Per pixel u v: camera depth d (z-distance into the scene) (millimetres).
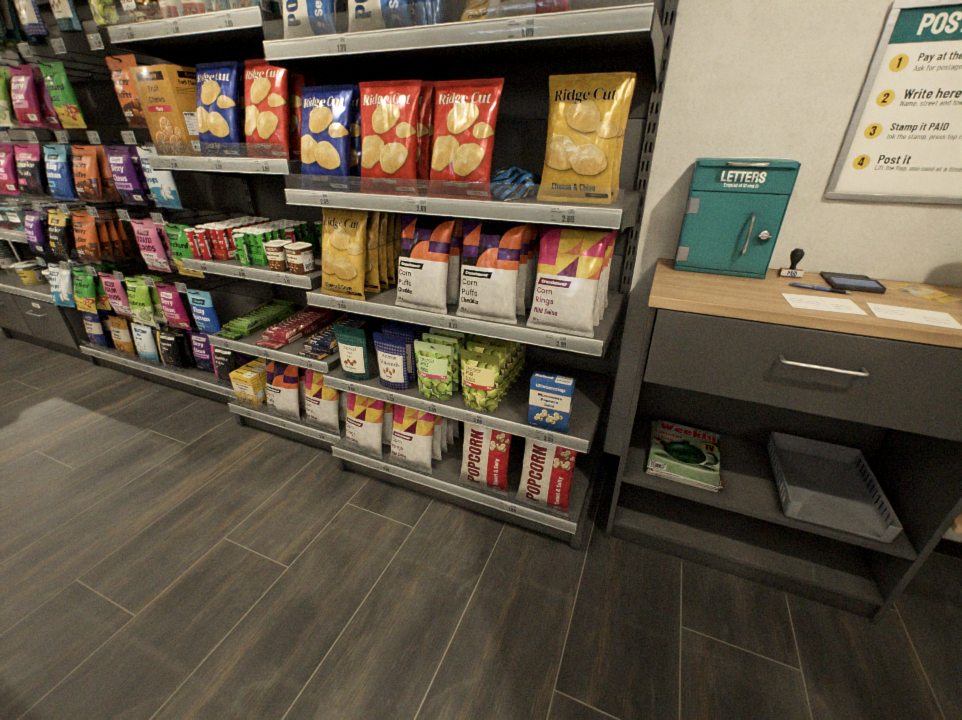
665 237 1387
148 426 2114
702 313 1057
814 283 1172
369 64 1314
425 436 1564
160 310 2145
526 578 1394
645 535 1472
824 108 1109
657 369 1165
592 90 992
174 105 1404
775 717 1063
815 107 1115
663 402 1617
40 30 1591
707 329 1069
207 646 1212
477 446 1469
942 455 1108
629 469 1413
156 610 1303
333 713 1072
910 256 1170
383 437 1738
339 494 1717
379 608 1307
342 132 1193
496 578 1394
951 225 1111
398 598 1335
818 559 1343
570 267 1104
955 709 1077
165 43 1434
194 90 1439
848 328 951
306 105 1230
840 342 968
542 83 1293
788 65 1100
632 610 1300
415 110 1112
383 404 1622
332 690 1116
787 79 1112
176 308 2012
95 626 1261
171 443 1998
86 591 1357
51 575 1406
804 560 1340
